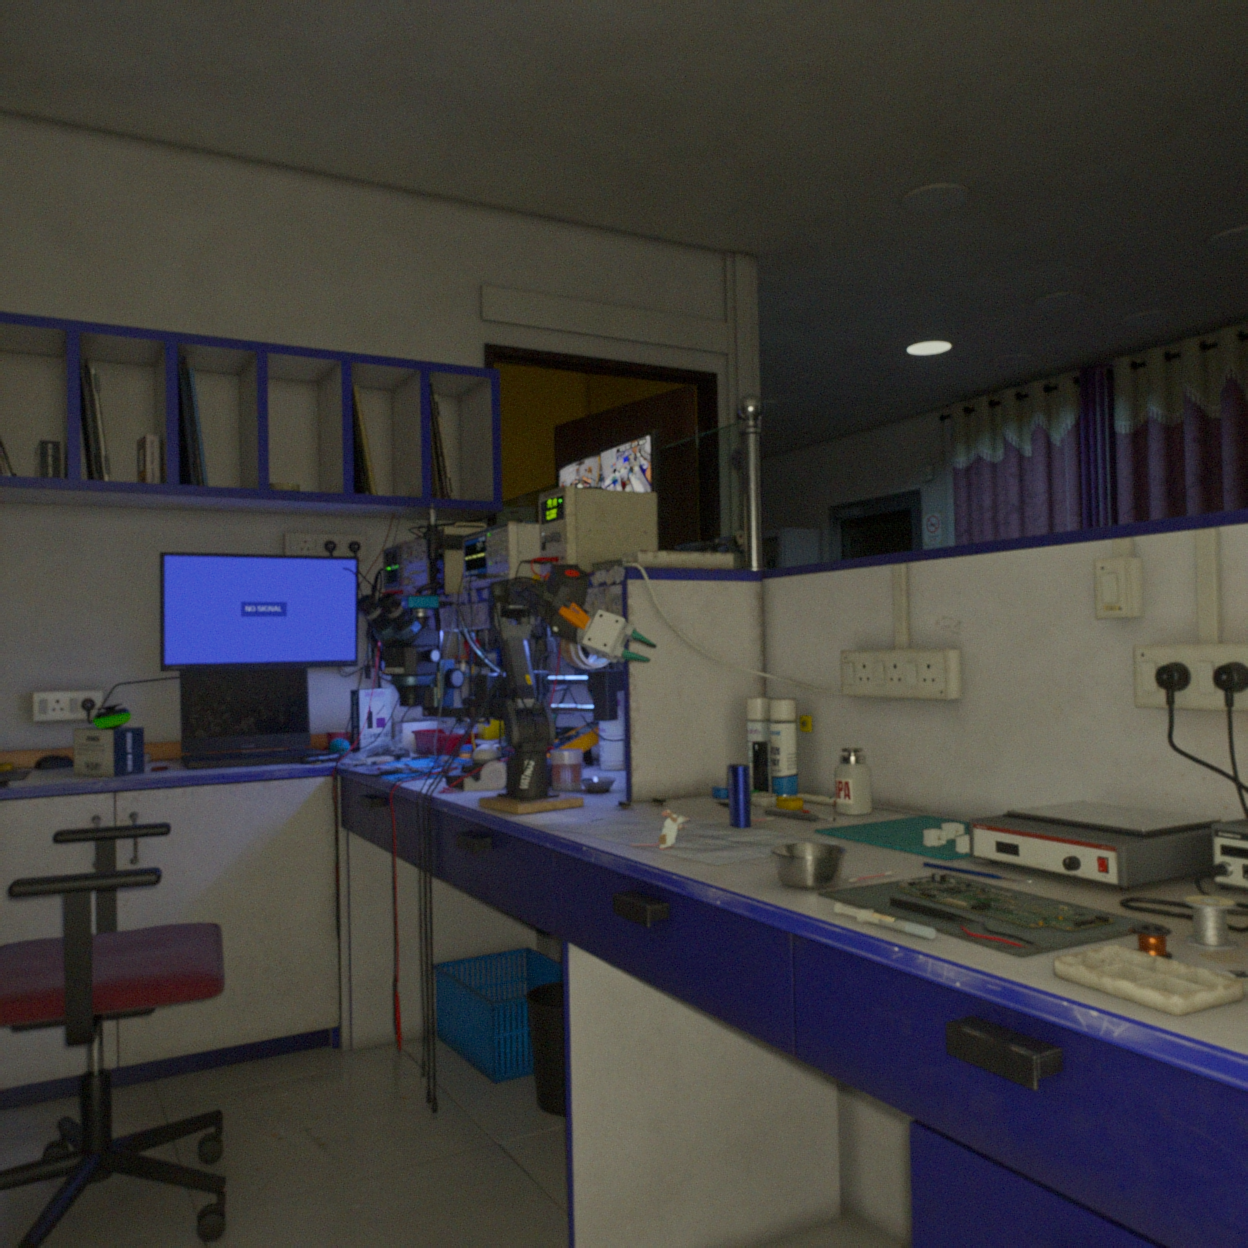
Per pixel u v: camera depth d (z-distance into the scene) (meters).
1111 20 2.690
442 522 3.615
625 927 1.518
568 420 5.203
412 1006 2.948
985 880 1.308
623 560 2.107
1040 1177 0.901
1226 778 1.365
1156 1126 0.808
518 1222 1.984
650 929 1.458
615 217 3.844
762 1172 1.892
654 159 3.397
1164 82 2.995
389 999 2.918
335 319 3.459
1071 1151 0.874
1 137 3.016
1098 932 1.052
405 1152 2.275
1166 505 5.488
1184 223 4.013
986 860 1.428
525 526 2.609
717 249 4.172
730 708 2.163
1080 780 1.553
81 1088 2.020
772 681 2.188
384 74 2.867
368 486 3.229
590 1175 1.729
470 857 2.042
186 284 3.243
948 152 3.393
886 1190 1.912
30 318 2.773
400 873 2.942
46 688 3.033
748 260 4.229
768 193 3.669
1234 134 3.313
